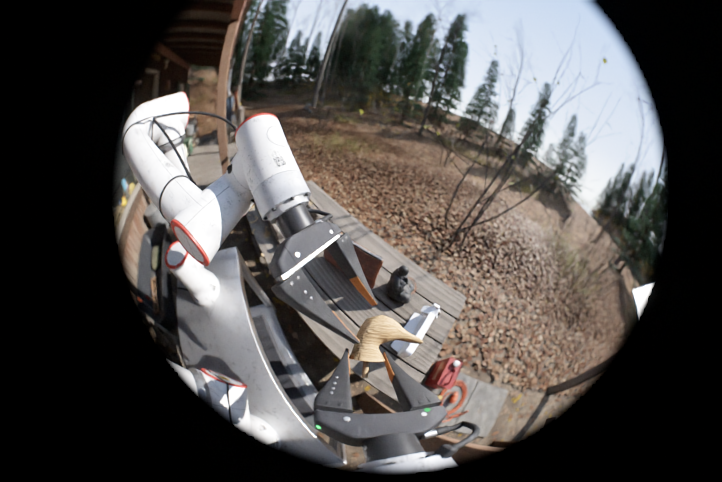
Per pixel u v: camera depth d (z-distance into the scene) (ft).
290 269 0.481
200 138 9.086
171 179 0.299
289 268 0.476
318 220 0.785
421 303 1.644
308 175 9.290
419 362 1.030
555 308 4.389
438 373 1.953
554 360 1.835
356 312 1.403
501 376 1.968
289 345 2.027
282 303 3.004
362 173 11.590
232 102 9.619
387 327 0.687
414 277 1.957
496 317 4.192
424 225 8.432
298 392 1.067
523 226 9.782
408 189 10.816
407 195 10.598
